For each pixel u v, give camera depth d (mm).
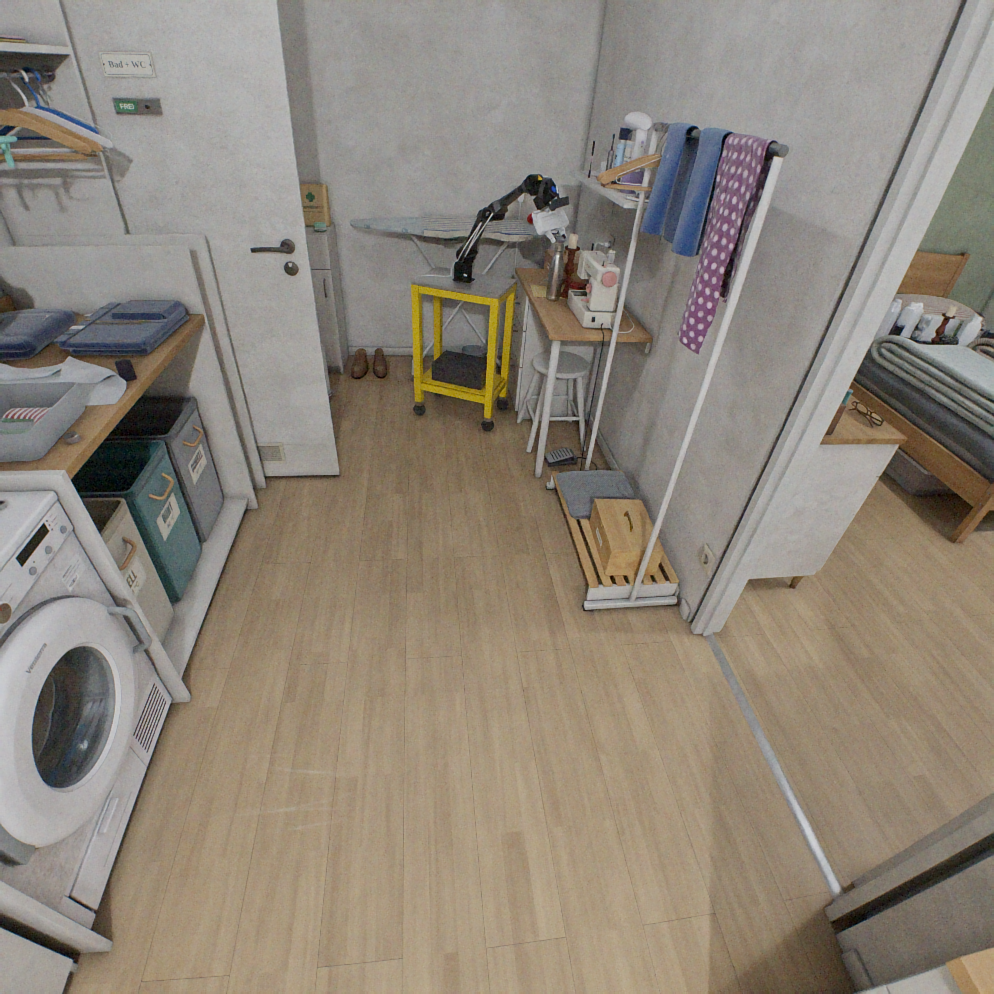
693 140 1471
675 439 2036
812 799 1476
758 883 1301
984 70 880
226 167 1689
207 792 1387
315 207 2930
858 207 1123
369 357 3610
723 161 1279
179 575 1790
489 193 3100
